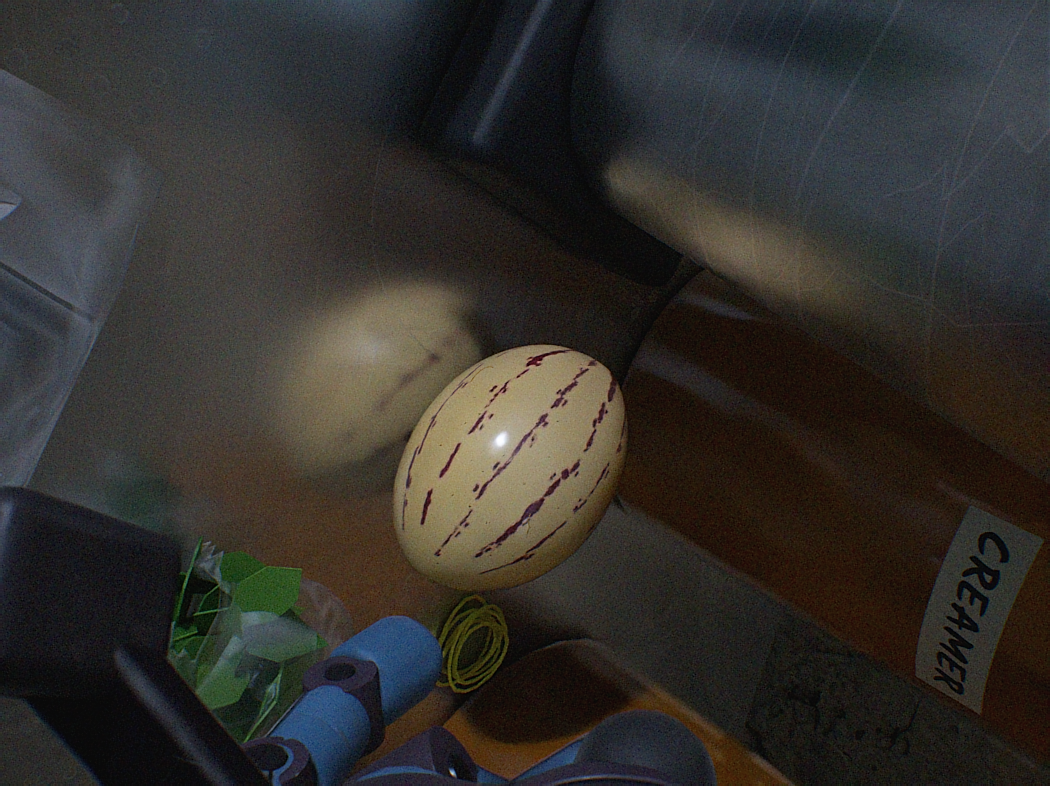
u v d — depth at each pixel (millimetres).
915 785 766
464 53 330
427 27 328
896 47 248
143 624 111
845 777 804
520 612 481
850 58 256
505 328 404
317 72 309
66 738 109
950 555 364
